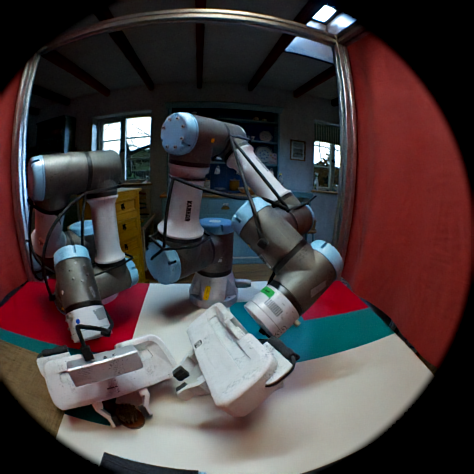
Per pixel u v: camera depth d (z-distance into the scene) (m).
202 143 0.361
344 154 0.577
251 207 0.303
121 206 1.879
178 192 0.395
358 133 0.565
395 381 0.265
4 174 0.461
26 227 0.565
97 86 2.174
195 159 0.368
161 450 0.198
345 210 0.615
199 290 0.574
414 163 0.367
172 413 0.268
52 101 2.378
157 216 3.207
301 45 1.520
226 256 0.543
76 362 0.196
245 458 0.190
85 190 0.349
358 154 0.585
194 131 0.335
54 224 0.291
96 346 0.391
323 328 0.466
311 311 0.536
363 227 0.589
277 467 0.169
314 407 0.266
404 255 0.429
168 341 0.436
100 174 0.348
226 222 0.545
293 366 0.183
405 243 0.426
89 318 0.261
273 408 0.277
